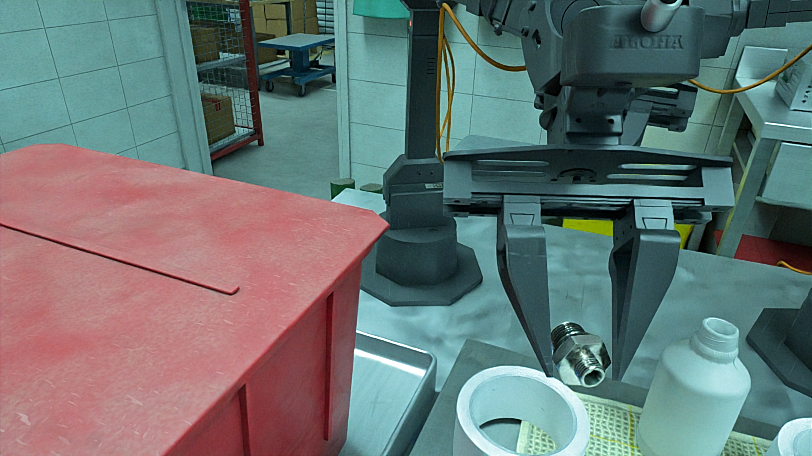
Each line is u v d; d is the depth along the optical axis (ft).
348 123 8.103
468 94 7.222
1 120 6.766
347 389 1.376
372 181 8.436
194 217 1.258
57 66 7.287
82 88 7.688
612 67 0.654
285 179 10.548
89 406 0.745
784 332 2.340
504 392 1.457
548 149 0.877
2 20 6.543
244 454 0.942
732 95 6.032
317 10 23.581
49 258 1.081
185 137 9.587
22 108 6.974
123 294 0.980
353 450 1.485
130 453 0.680
